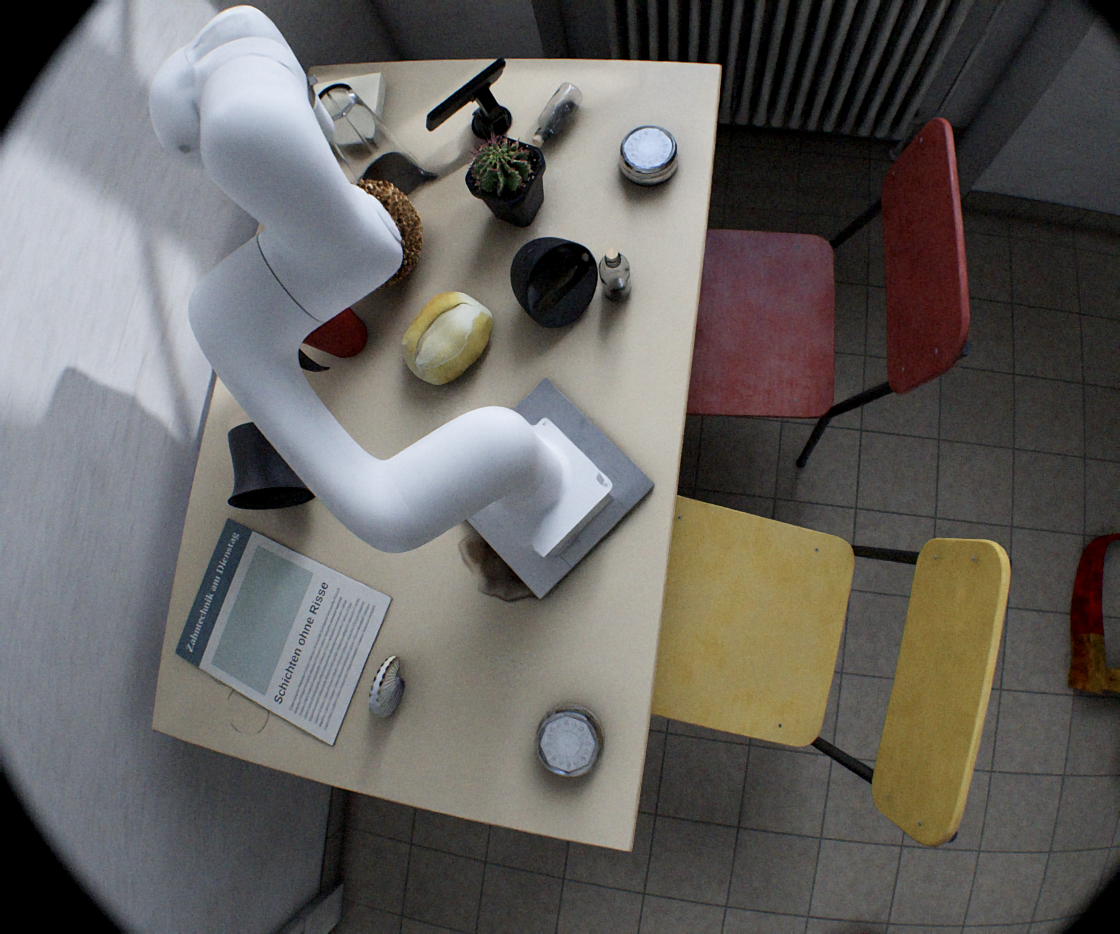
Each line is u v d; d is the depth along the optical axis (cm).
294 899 121.6
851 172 158.2
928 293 75.5
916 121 138.6
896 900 125.4
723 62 142.8
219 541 79.3
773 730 94.7
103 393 69.2
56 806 62.1
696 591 100.0
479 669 72.8
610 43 126.0
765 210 159.0
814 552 98.9
